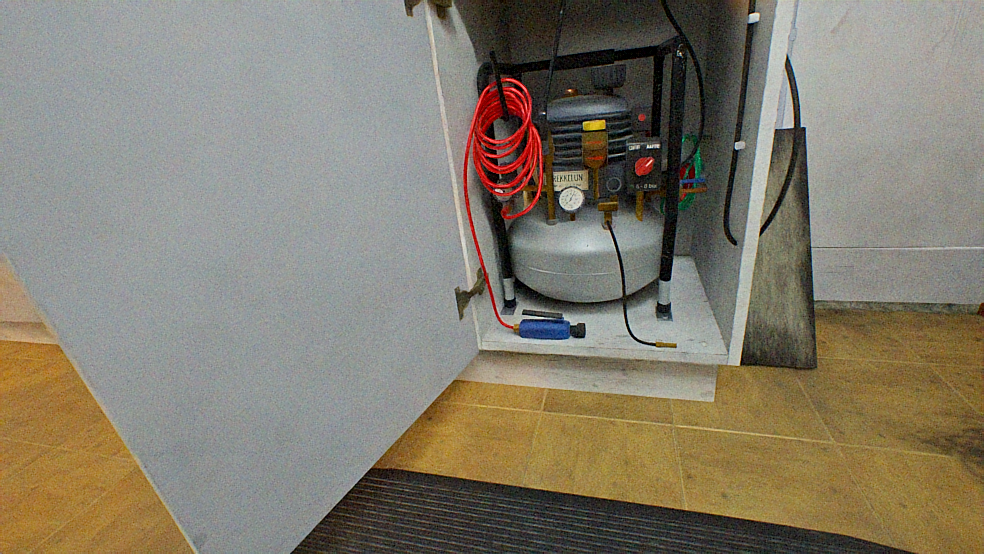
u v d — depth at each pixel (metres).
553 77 0.957
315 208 0.435
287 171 0.403
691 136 0.782
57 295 0.274
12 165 0.252
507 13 0.927
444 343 0.668
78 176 0.277
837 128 0.875
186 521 0.357
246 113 0.365
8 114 0.249
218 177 0.350
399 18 0.512
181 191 0.328
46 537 0.649
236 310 0.374
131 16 0.293
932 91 0.813
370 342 0.524
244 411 0.390
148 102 0.305
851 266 0.969
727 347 0.670
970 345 0.829
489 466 0.679
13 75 0.249
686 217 1.010
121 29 0.289
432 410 0.819
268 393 0.409
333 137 0.446
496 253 0.870
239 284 0.374
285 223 0.407
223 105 0.348
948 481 0.577
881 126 0.855
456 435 0.750
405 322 0.580
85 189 0.281
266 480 0.417
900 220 0.916
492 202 0.801
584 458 0.674
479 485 0.643
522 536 0.559
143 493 0.706
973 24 0.761
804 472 0.609
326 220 0.449
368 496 0.643
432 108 0.584
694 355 0.678
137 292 0.310
